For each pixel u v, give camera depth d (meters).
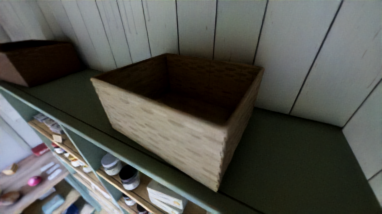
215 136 0.172
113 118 0.343
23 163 1.393
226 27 0.373
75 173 1.334
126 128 0.323
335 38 0.288
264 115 0.414
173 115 0.198
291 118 0.400
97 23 0.595
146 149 0.320
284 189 0.242
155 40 0.499
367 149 0.359
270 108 0.426
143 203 0.529
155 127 0.247
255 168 0.275
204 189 0.245
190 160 0.234
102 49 0.667
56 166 1.354
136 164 0.290
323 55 0.310
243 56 0.389
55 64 0.682
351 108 0.333
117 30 0.562
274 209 0.218
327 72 0.321
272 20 0.321
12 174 1.297
